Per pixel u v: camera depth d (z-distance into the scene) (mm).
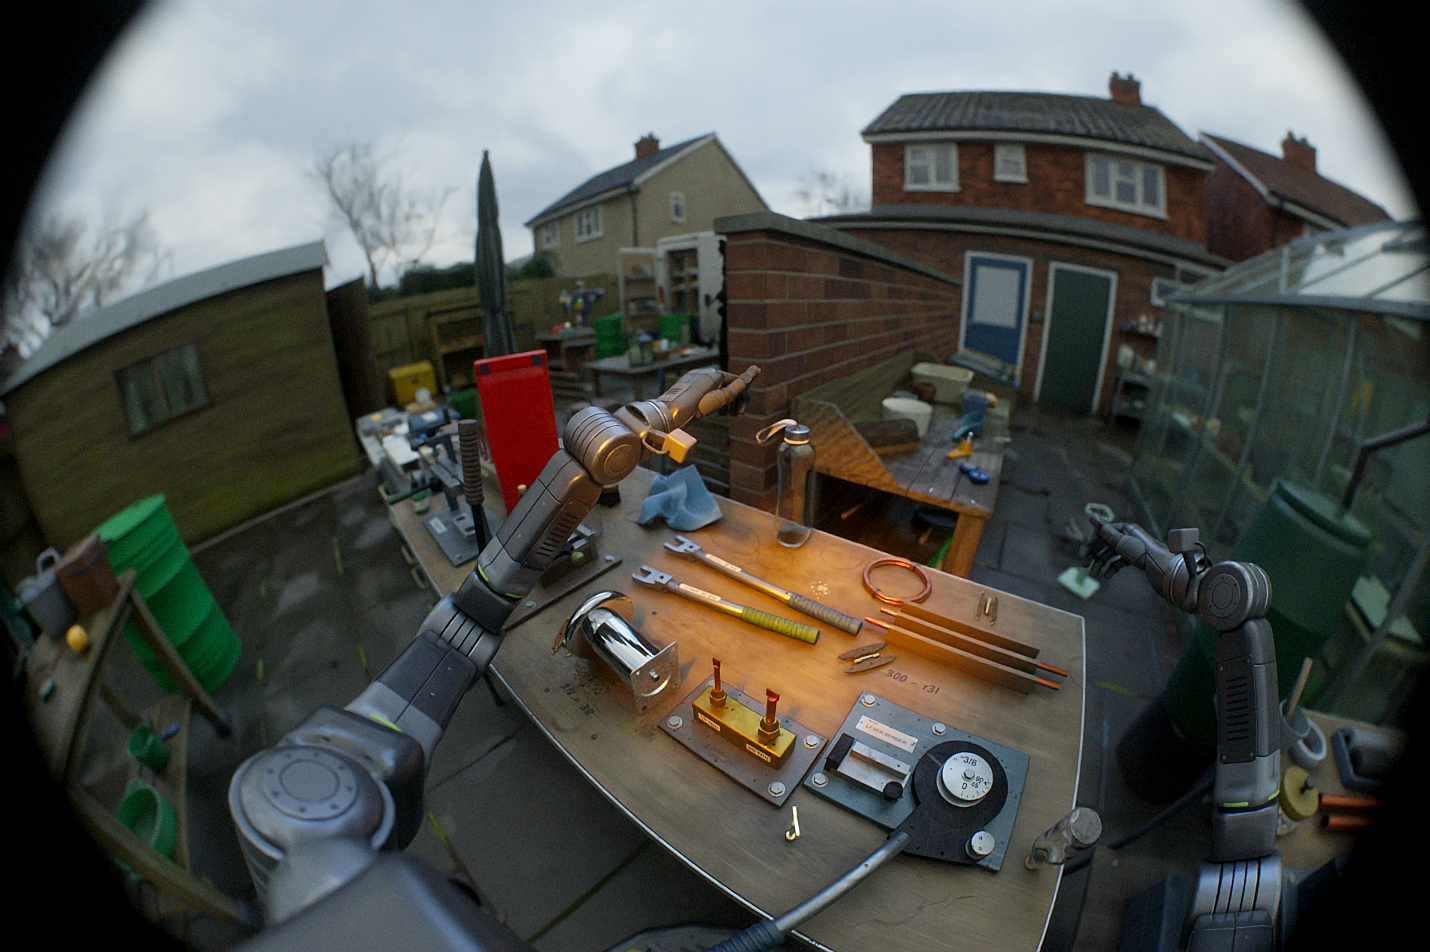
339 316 3007
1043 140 5342
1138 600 1500
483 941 68
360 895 63
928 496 935
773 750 362
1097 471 2960
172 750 415
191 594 901
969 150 6577
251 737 803
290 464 2578
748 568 713
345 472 3049
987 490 940
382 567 1974
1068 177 5513
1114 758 849
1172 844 475
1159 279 3448
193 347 2707
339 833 96
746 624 589
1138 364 3860
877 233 5917
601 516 881
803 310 1126
